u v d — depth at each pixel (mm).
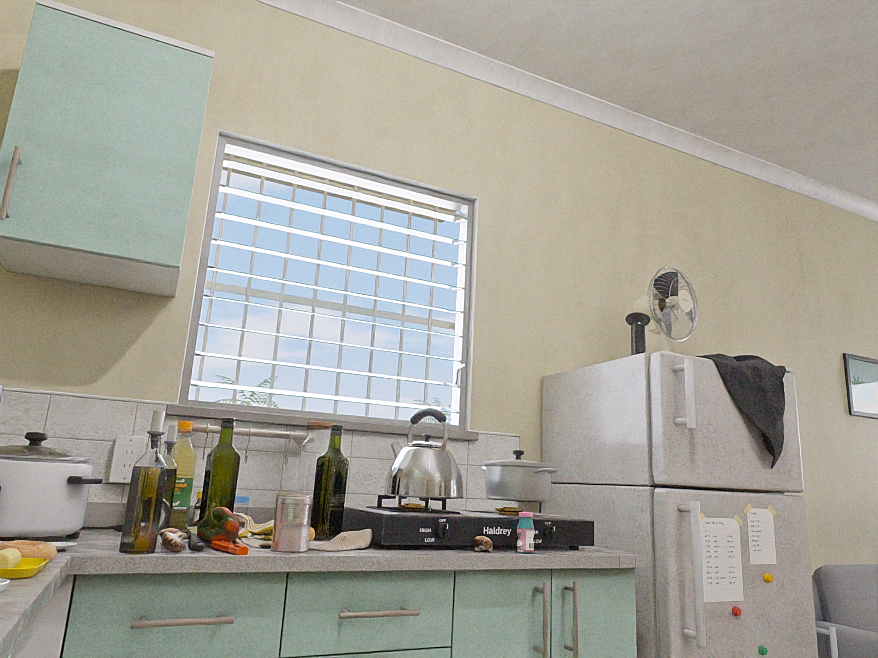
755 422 1759
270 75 2010
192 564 1111
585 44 2250
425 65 2285
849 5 2014
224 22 1977
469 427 2076
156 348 1707
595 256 2463
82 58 1483
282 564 1176
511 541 1489
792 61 2283
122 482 1581
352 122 2107
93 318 1655
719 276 2755
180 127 1552
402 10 2132
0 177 1361
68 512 1222
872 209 3337
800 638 1720
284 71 2035
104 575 1084
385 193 2375
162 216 1492
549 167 2449
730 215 2868
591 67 2370
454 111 2301
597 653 1479
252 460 1757
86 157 1444
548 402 2156
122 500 1601
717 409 1753
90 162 1446
